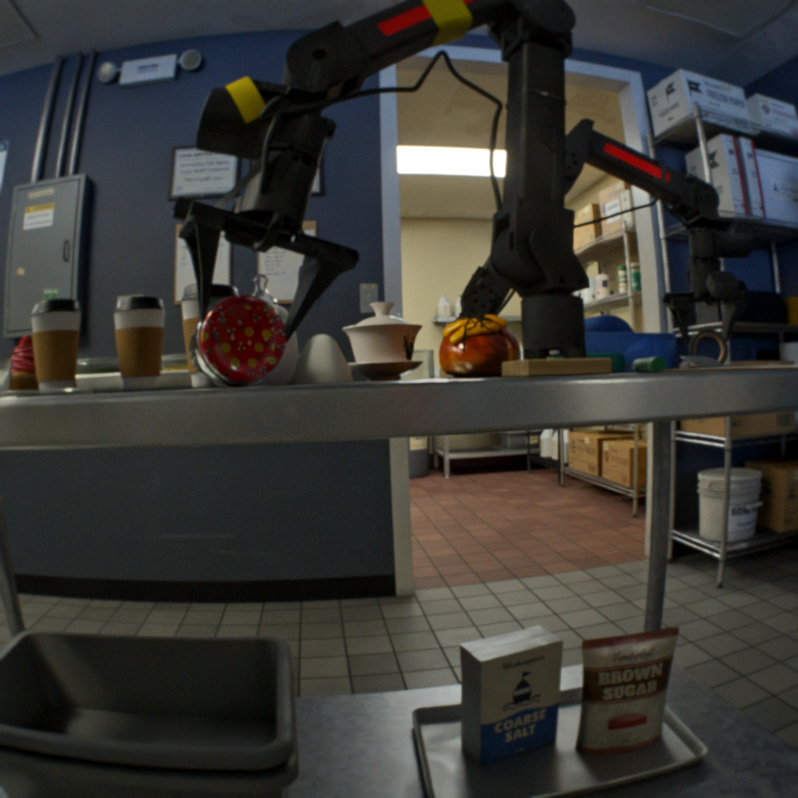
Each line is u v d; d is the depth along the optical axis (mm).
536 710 896
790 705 1211
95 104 2186
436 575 2722
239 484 2346
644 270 2712
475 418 455
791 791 616
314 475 2395
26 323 2085
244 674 958
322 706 1093
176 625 2063
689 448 2671
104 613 2103
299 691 1610
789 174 2302
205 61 2266
